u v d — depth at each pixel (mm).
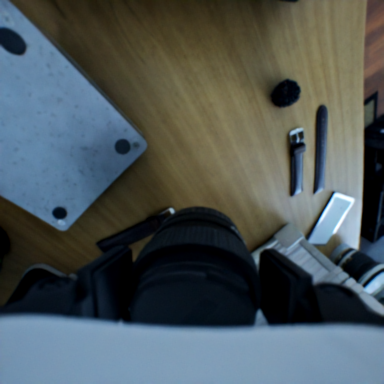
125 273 87
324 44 165
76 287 62
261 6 136
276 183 221
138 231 187
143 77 136
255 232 246
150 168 169
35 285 51
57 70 89
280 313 65
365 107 1274
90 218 170
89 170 118
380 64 1154
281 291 66
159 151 165
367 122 1349
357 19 164
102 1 108
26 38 80
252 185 211
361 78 196
